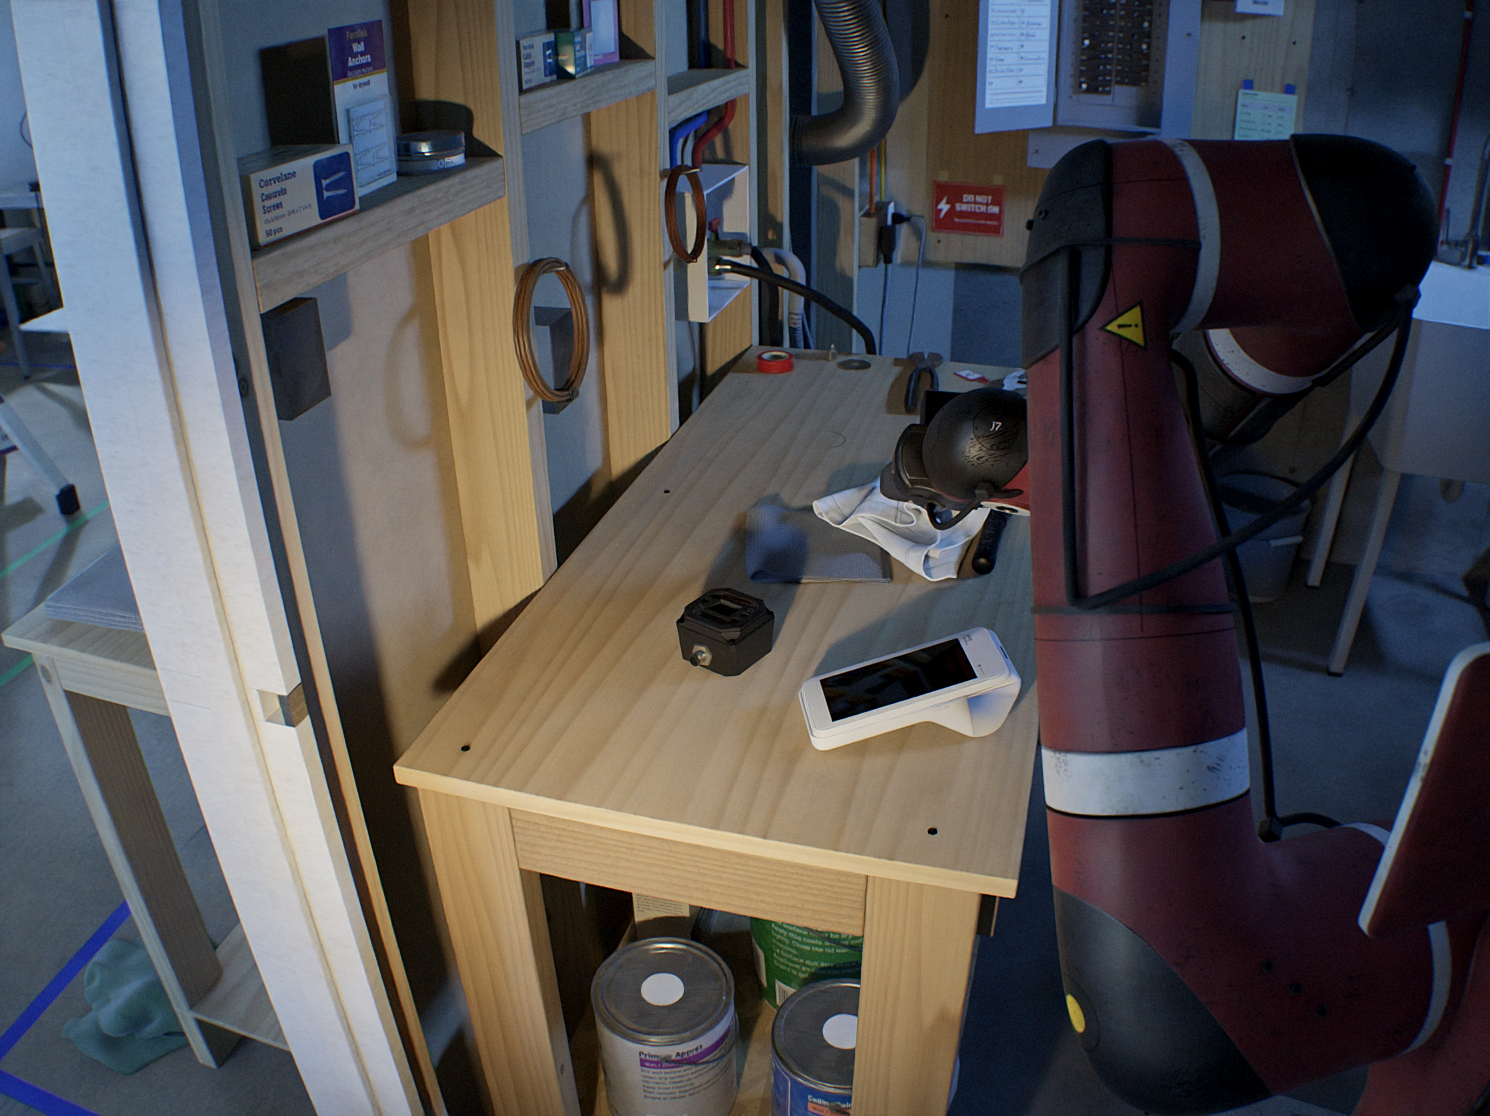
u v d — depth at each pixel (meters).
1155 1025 0.536
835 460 1.504
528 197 1.282
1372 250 0.558
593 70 1.238
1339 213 0.553
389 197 0.882
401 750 1.162
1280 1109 0.849
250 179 0.721
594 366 1.532
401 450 1.100
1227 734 0.547
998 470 0.955
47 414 4.185
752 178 1.810
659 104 1.385
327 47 0.889
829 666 1.095
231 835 0.889
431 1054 1.280
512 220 1.067
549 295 1.372
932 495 1.091
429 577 1.182
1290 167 0.561
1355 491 2.912
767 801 0.928
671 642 1.134
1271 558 2.766
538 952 1.077
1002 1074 1.657
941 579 1.234
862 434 1.578
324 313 0.950
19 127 4.314
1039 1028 1.731
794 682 1.073
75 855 2.057
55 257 0.684
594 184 1.448
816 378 1.770
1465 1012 0.540
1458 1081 0.542
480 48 0.990
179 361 0.682
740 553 1.290
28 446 3.295
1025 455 0.951
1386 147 0.573
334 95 0.833
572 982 1.547
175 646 0.803
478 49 0.991
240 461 0.713
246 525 0.728
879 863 0.868
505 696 1.057
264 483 0.768
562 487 1.482
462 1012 1.352
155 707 1.260
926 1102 1.017
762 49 1.897
